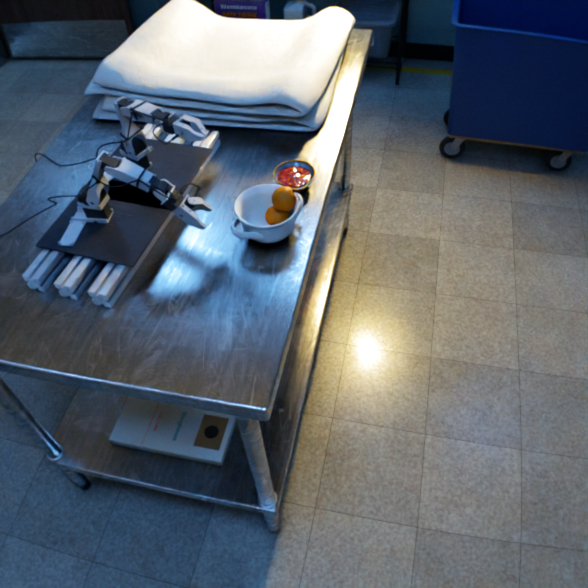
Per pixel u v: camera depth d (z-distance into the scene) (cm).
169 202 105.3
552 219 242.2
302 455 177.4
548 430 178.5
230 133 143.1
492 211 247.2
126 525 165.0
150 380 95.8
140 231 113.8
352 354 201.4
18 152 295.5
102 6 328.3
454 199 253.6
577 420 180.1
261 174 131.6
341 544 159.1
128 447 154.0
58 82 343.8
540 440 176.5
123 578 154.6
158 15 163.8
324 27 157.8
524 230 238.6
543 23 245.8
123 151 123.9
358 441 179.6
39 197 130.0
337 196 219.3
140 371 97.1
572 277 220.2
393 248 235.2
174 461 150.8
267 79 139.8
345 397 190.1
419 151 278.1
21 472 176.9
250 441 111.6
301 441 180.5
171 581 153.9
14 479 175.3
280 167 128.6
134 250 110.2
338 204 216.2
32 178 135.0
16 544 161.1
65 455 153.1
